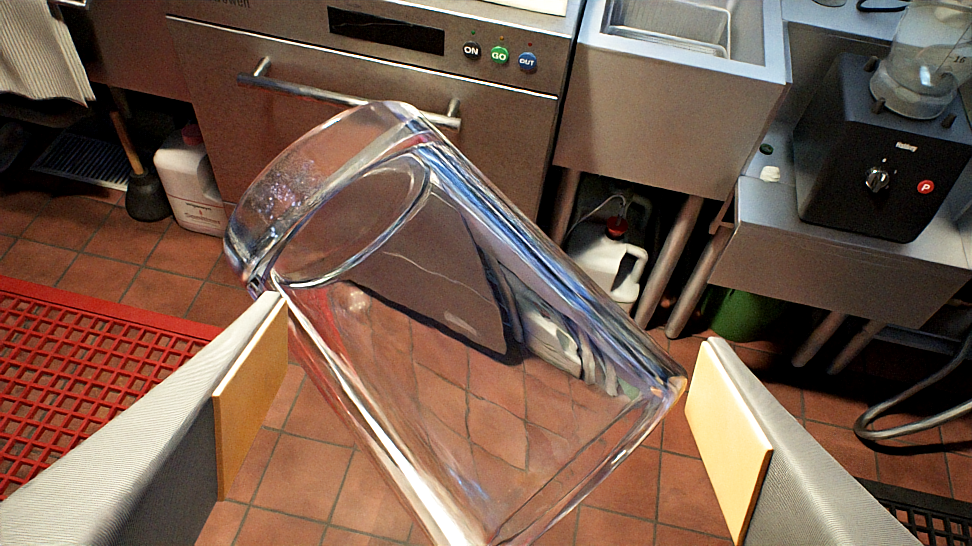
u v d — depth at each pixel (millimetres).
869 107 1071
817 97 1197
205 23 1071
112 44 1289
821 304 1268
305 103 1150
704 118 1147
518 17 973
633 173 1268
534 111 1066
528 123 1086
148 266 1684
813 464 107
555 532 1392
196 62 1130
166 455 94
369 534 1360
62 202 1773
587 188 1640
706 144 1186
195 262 1701
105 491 85
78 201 1780
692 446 1529
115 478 87
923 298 1203
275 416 1485
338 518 1371
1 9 1206
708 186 1256
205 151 1580
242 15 1041
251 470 1411
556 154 1272
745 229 1165
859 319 1543
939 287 1175
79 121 1968
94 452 91
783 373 1662
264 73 1083
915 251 1162
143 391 1481
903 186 1093
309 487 1401
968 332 1494
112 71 1341
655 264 1518
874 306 1243
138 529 87
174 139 1607
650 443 1524
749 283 1265
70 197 1786
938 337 1512
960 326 1528
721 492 128
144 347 1551
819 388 1646
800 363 1653
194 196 1640
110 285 1640
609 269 1515
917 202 1104
